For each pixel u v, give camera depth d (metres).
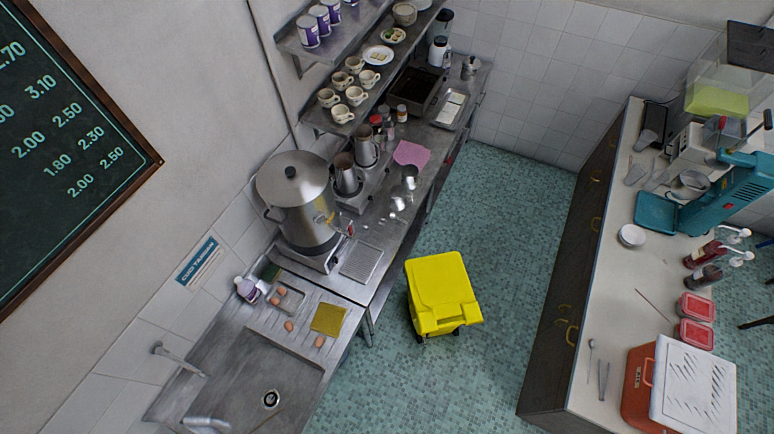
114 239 1.059
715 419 1.293
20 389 0.969
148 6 0.905
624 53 2.336
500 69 2.804
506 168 3.332
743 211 2.862
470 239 2.957
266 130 1.515
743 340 2.525
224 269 1.599
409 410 2.325
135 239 1.125
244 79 1.294
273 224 1.839
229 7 1.124
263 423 1.758
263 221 1.743
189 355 1.584
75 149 0.867
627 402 1.485
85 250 0.991
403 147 2.343
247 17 1.202
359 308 1.805
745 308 2.641
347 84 1.755
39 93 0.763
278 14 1.328
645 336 1.672
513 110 3.050
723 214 1.729
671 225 1.943
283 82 1.500
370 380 2.419
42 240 0.875
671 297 1.766
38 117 0.777
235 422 1.762
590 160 2.949
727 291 2.708
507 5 2.414
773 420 2.274
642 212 1.987
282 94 1.481
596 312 1.732
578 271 2.132
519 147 3.341
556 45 2.481
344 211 2.102
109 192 0.983
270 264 1.899
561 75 2.632
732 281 2.748
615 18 2.205
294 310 1.802
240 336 1.769
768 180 1.507
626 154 2.235
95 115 0.879
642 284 1.802
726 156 1.551
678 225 1.922
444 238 2.964
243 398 1.816
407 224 2.052
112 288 1.114
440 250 2.909
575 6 2.247
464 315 1.995
